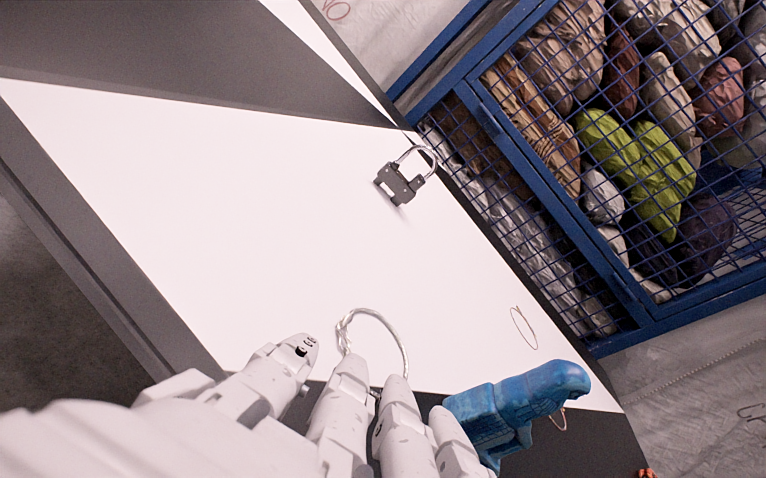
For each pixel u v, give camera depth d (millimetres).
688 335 1078
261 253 198
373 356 219
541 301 764
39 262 773
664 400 1092
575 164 912
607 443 495
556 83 869
